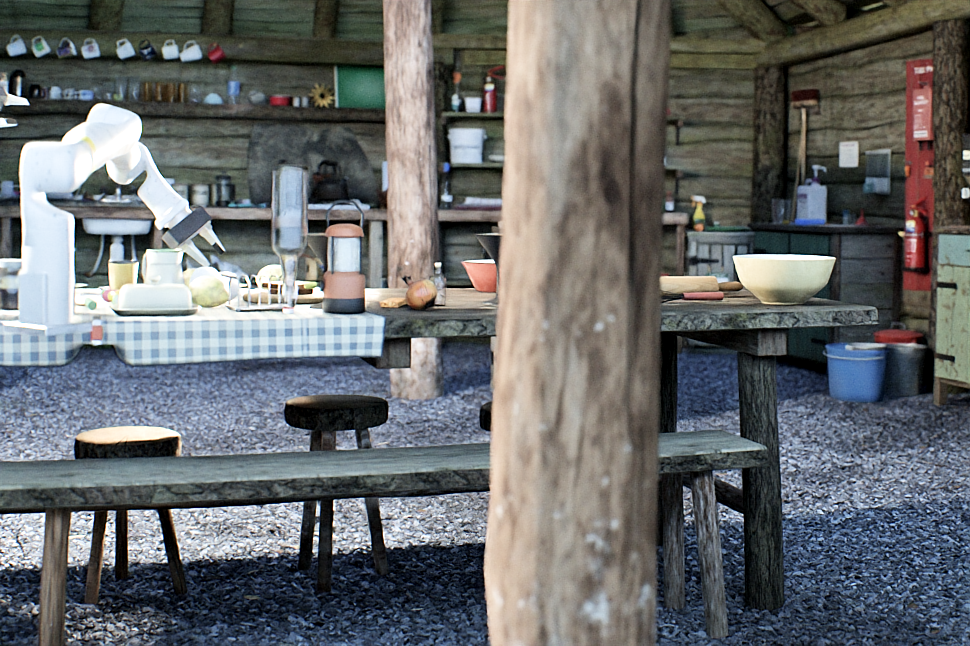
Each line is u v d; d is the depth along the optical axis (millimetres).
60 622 2477
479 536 3897
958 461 5089
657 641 2992
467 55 8817
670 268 8964
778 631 3062
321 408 3301
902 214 7590
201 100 8354
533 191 1696
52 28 8156
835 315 3218
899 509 4299
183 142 8320
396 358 2853
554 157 1678
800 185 8713
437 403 6394
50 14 8033
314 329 2740
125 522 3292
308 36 8797
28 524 3789
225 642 2881
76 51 7875
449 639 2962
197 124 8346
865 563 3649
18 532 3729
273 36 8316
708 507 3018
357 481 2694
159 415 5771
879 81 7826
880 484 4675
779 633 3043
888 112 7736
